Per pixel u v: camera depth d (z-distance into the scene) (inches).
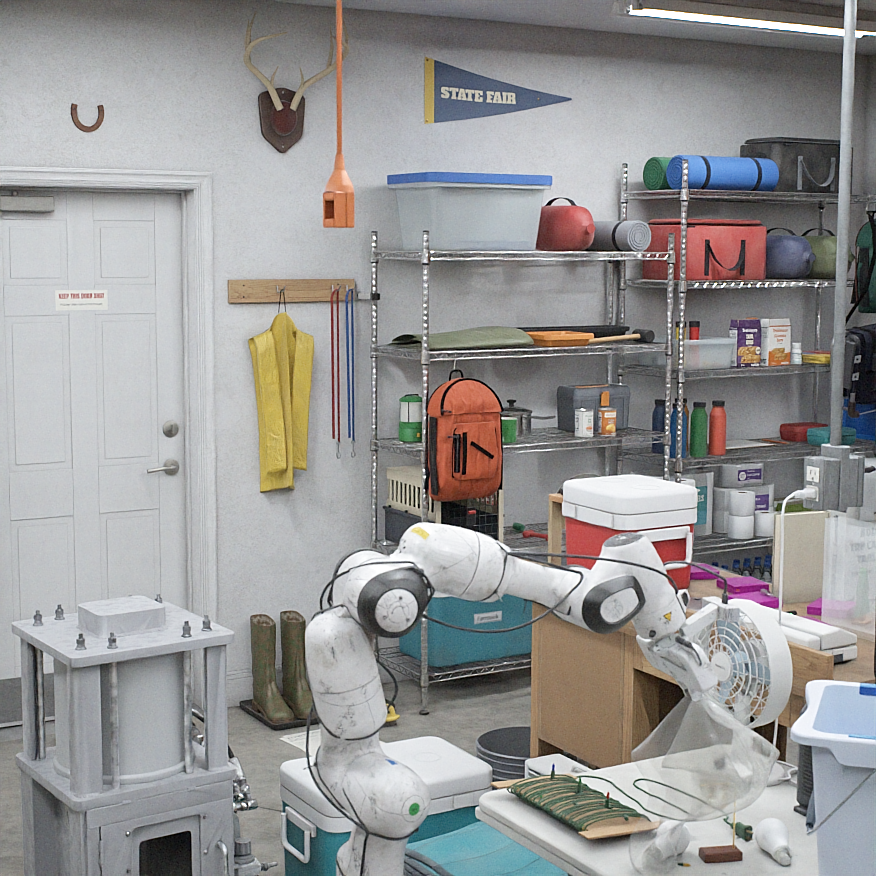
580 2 232.67
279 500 242.90
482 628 244.64
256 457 240.10
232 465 238.22
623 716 154.72
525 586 103.10
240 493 239.41
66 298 226.86
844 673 132.99
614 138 267.44
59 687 152.88
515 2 233.05
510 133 256.77
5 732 227.37
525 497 266.32
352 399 244.79
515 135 257.30
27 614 229.16
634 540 101.45
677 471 258.28
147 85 224.86
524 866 141.21
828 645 134.73
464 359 257.11
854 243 298.53
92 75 220.64
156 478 236.98
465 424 228.57
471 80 251.77
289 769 166.71
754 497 269.84
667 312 254.18
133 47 223.19
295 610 246.43
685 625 104.47
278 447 237.20
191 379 235.67
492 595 97.53
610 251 255.36
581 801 115.34
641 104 269.53
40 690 157.55
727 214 281.89
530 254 261.38
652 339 256.16
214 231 232.55
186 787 152.89
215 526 237.19
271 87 231.93
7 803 199.45
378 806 94.83
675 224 259.85
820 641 134.51
